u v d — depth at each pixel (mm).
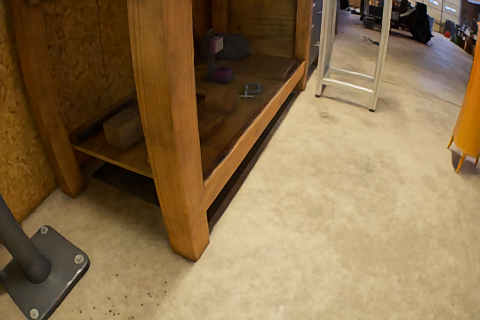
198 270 780
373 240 853
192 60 525
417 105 1799
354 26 4982
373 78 1783
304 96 1783
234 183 1096
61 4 785
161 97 502
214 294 715
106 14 1035
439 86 2289
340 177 1127
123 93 1324
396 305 637
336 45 3162
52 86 775
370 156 1250
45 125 789
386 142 1354
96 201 994
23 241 581
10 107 725
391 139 1381
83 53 999
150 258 805
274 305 686
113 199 1008
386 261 776
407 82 2229
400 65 2725
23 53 636
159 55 452
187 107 557
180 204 662
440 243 800
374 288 700
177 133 547
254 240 876
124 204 990
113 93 1256
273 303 691
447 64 3383
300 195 1044
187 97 547
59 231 851
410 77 2380
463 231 825
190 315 656
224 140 941
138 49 461
